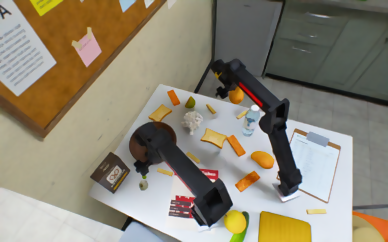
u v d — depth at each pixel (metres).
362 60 1.741
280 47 1.932
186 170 0.542
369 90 1.921
